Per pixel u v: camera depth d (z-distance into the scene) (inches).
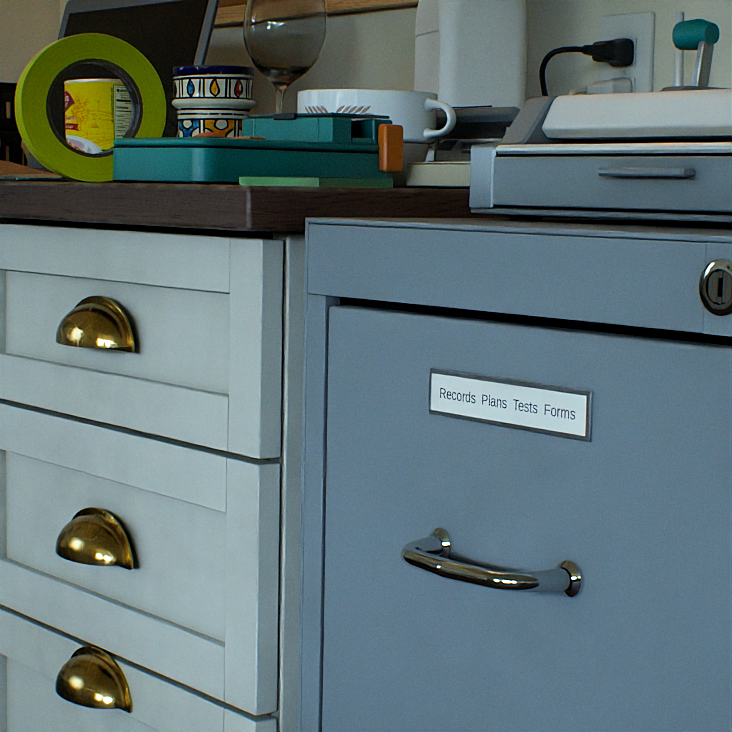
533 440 39.27
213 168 50.55
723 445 34.93
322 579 45.95
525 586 37.92
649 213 42.32
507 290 39.72
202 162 50.45
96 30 84.52
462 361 41.06
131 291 53.13
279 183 48.54
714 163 40.42
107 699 53.61
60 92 85.76
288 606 48.50
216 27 93.80
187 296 50.64
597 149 43.45
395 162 55.23
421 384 42.28
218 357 49.50
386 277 43.16
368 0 82.12
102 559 53.19
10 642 60.00
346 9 83.50
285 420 47.93
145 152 51.88
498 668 40.56
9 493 60.24
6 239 58.84
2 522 60.44
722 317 34.80
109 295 54.19
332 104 59.31
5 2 105.21
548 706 39.29
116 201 50.95
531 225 40.66
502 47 69.73
